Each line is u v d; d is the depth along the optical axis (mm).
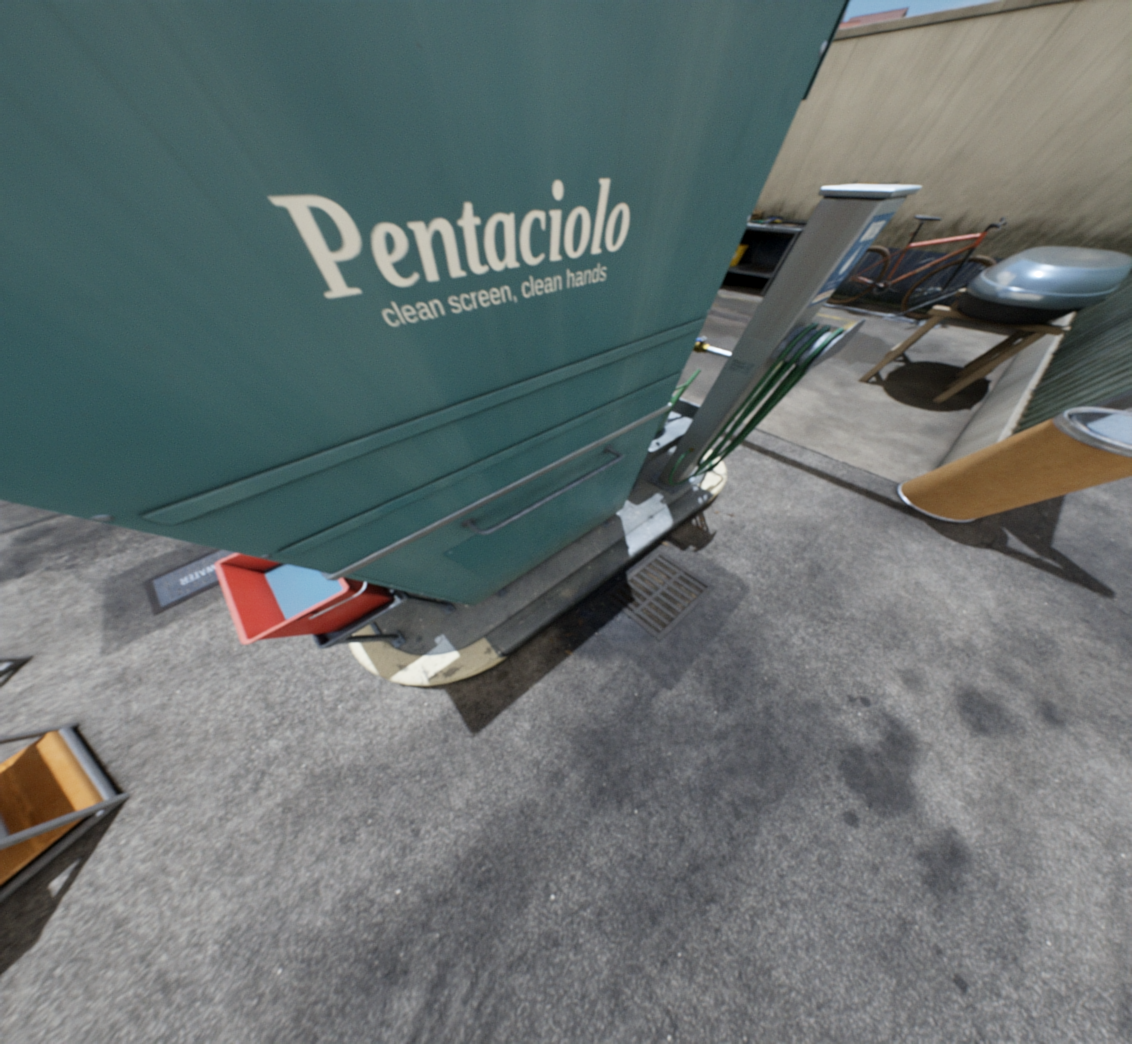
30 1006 660
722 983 673
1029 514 1560
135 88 117
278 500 287
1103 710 1003
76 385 162
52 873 784
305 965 691
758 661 1108
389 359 251
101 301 148
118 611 1247
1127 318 1791
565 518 906
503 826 835
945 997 660
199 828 836
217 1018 649
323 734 973
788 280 646
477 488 484
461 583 784
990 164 2763
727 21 216
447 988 671
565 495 754
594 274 310
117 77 114
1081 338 2058
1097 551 1411
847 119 3080
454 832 828
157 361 174
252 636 575
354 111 150
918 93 2750
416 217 194
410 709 1016
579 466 671
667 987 670
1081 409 1153
